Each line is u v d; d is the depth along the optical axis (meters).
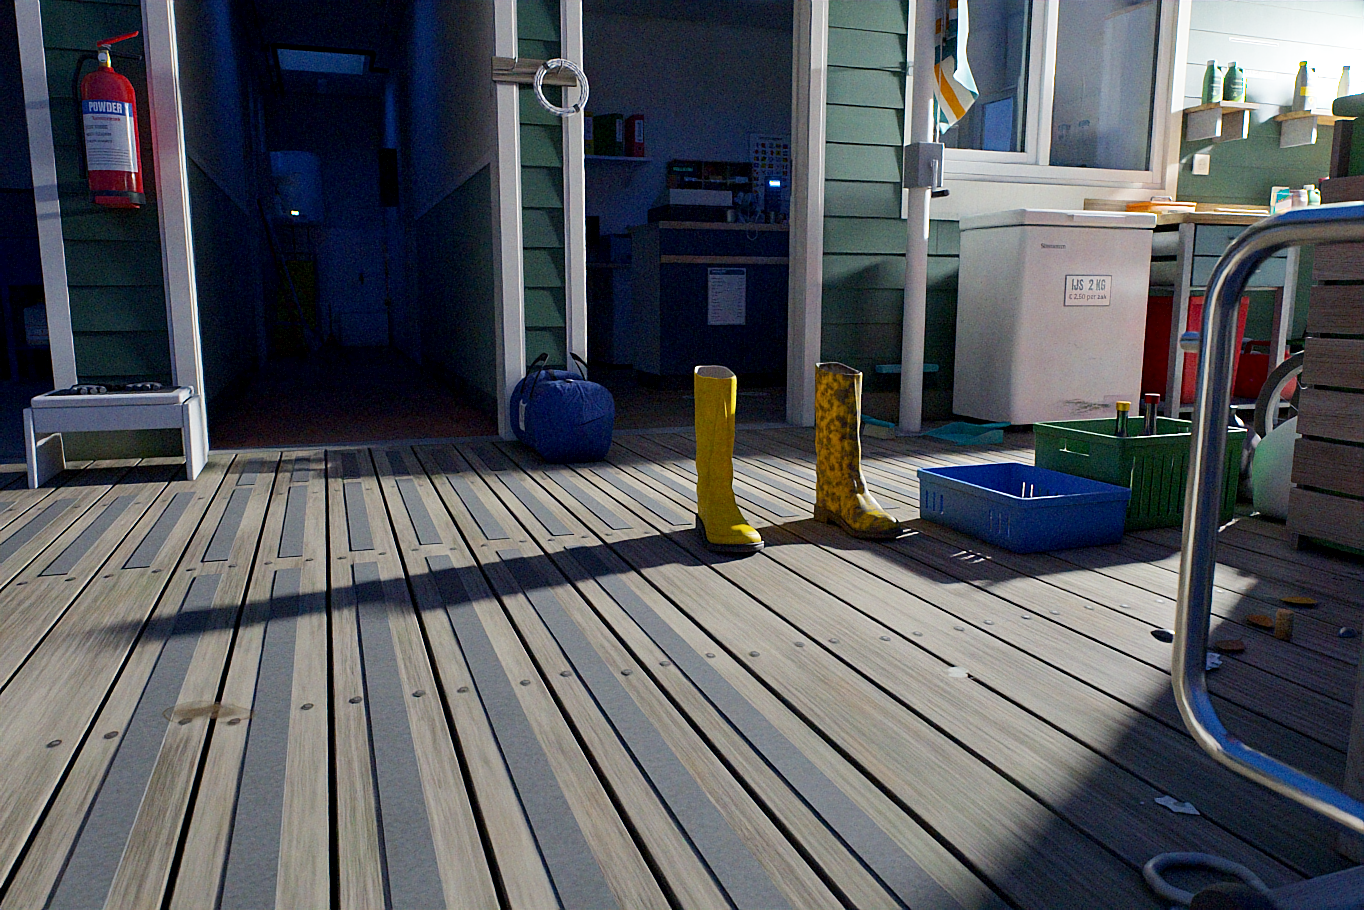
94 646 1.545
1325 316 2.027
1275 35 4.605
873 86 3.973
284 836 1.007
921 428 4.028
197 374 3.314
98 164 2.995
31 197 6.306
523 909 0.887
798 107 3.967
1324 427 2.043
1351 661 1.490
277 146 10.220
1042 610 1.731
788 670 1.452
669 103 7.582
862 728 1.258
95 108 2.968
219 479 2.932
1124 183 4.484
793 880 0.932
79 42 3.061
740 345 5.697
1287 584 1.889
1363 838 0.562
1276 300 4.147
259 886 0.918
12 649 1.531
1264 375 4.312
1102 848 1.000
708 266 5.557
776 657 1.504
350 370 7.056
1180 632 0.673
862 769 1.157
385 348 9.864
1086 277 3.862
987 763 1.173
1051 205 4.340
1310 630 1.628
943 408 4.323
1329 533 2.045
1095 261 3.870
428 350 6.909
